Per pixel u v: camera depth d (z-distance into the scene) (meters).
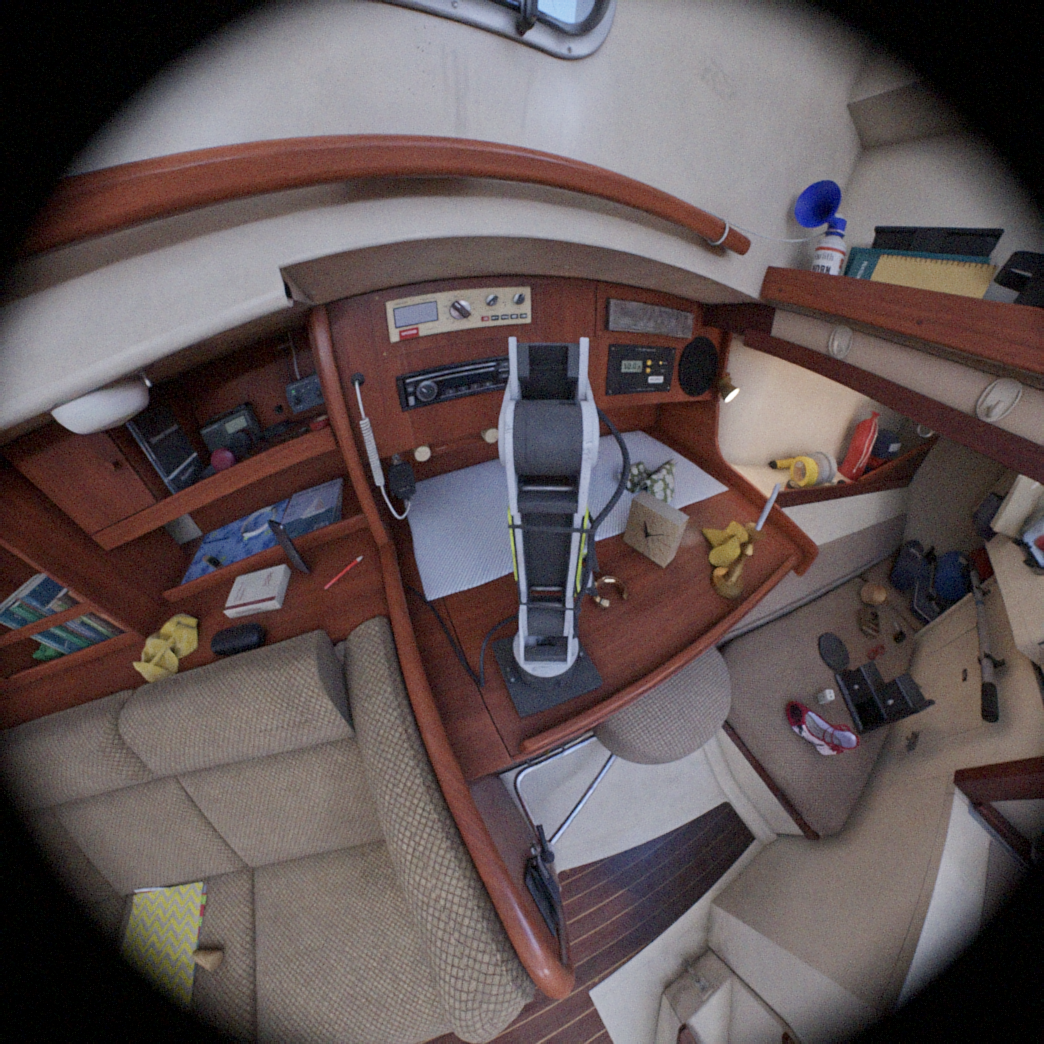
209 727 0.265
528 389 0.273
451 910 0.175
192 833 0.235
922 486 0.953
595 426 0.203
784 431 0.892
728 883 0.470
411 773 0.306
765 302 0.469
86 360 0.096
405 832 0.246
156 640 0.333
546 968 0.124
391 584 0.534
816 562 0.903
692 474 0.945
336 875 0.316
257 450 0.546
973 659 0.363
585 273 0.442
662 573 0.637
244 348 0.475
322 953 0.196
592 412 0.209
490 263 0.351
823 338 0.397
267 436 0.596
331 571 0.586
